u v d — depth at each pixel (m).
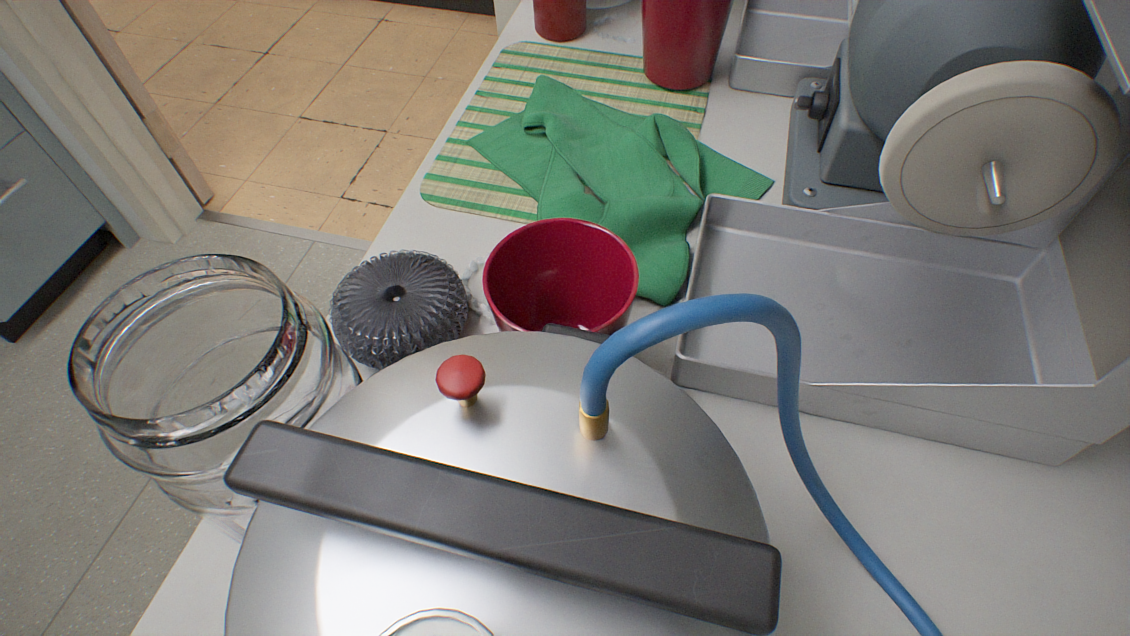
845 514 0.354
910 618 0.316
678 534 0.178
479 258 0.462
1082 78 0.273
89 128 1.370
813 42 0.638
